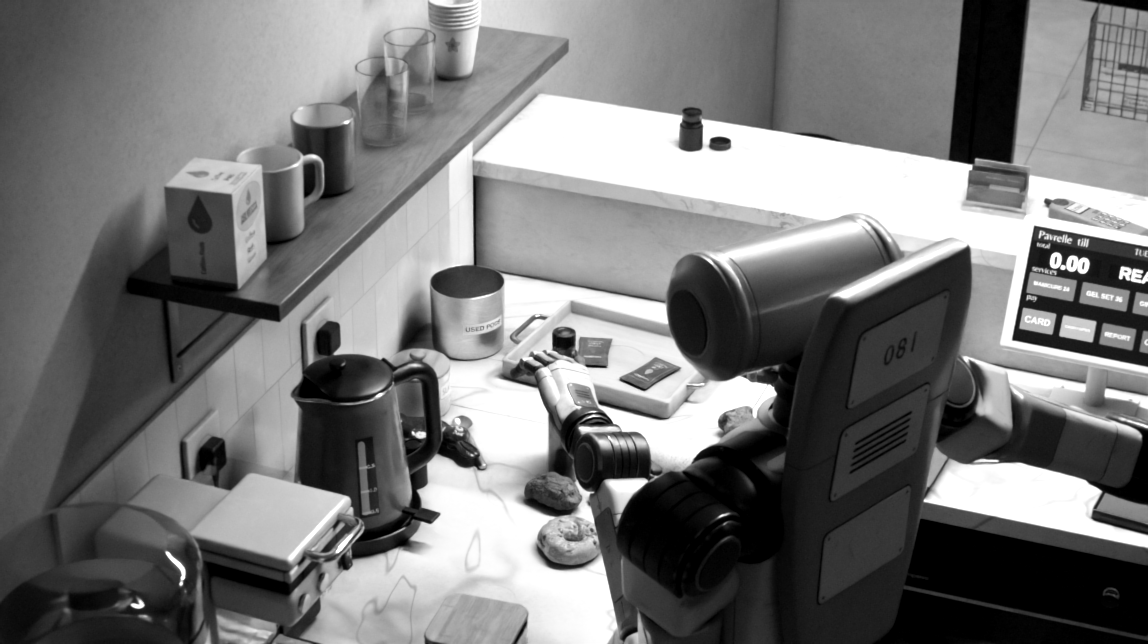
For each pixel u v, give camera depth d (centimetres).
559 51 320.8
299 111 274.8
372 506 289.4
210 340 279.8
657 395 327.6
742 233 343.3
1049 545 308.7
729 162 351.3
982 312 336.8
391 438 288.2
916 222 335.4
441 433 299.9
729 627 238.2
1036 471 314.9
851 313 211.8
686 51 449.9
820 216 335.8
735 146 356.7
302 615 249.8
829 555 231.1
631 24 413.2
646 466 263.9
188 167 253.3
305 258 260.9
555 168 347.1
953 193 344.8
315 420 284.3
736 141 358.4
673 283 226.4
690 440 318.6
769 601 233.9
